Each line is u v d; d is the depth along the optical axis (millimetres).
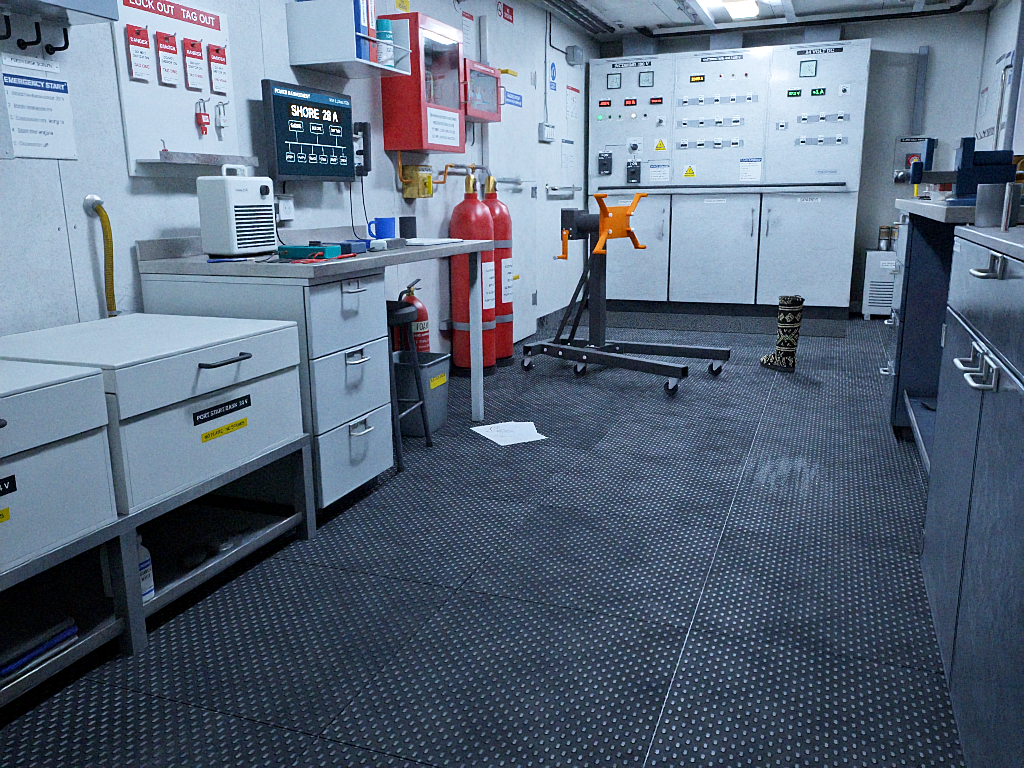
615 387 4240
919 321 3161
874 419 3594
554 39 5948
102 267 2411
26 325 2199
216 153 2797
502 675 1711
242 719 1579
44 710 1619
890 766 1435
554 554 2281
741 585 2090
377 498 2719
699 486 2797
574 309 6864
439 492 2767
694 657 1770
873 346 5276
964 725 1366
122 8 2404
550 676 1705
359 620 1939
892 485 2789
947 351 1850
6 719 1595
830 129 6102
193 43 2644
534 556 2270
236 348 2043
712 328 6011
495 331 4724
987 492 1307
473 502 2673
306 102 3075
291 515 2516
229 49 2823
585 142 6841
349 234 3562
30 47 2160
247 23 2918
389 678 1705
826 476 2882
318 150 3164
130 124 2455
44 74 2201
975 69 6144
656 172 6605
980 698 1257
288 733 1536
